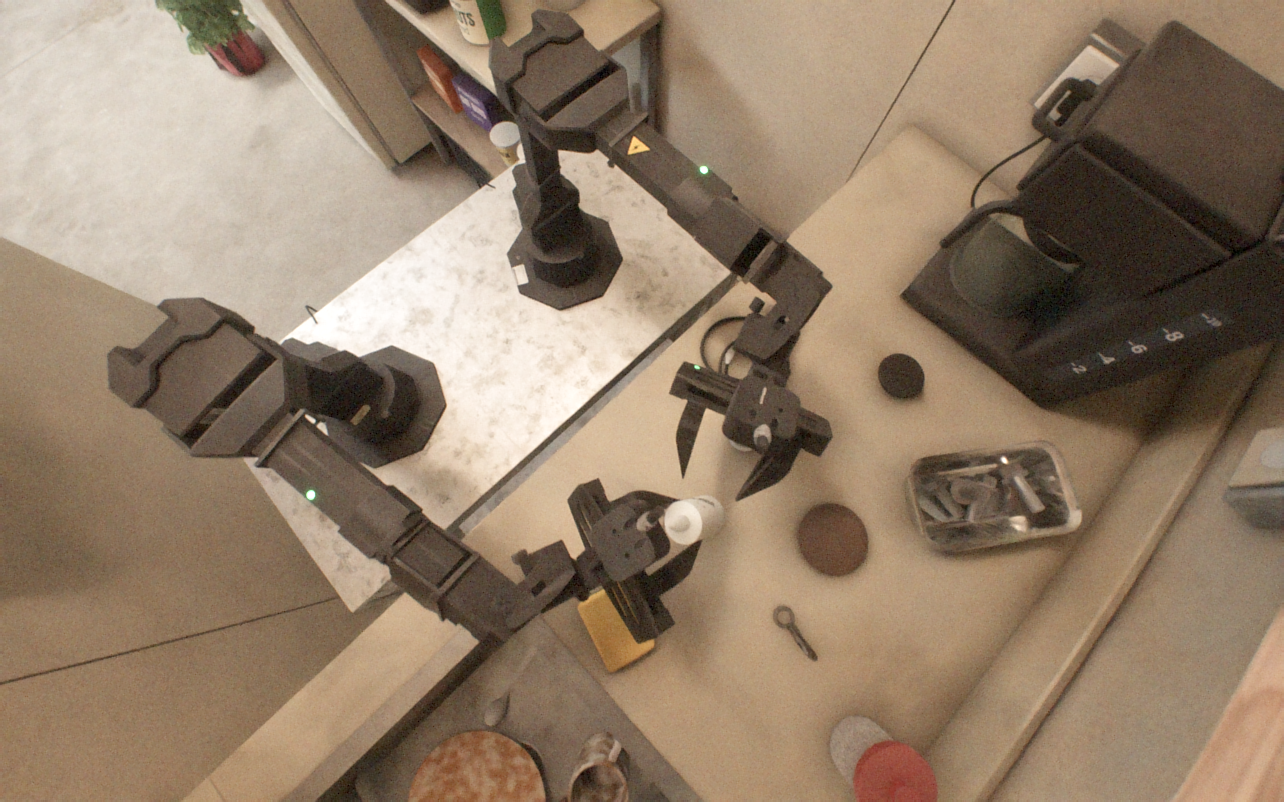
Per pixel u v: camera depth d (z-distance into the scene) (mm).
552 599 340
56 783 454
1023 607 568
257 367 351
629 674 547
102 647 595
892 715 536
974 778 452
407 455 734
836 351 657
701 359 653
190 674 669
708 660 552
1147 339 456
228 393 342
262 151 1843
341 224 1751
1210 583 427
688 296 816
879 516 598
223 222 1753
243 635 798
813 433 380
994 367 639
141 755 540
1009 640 555
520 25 966
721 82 1022
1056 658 484
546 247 736
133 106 1911
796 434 400
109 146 1854
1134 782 356
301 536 703
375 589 685
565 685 689
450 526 719
